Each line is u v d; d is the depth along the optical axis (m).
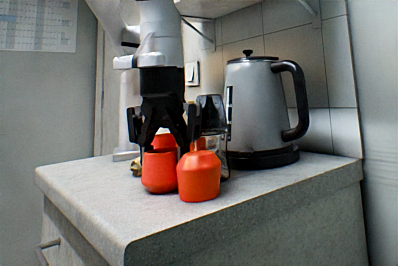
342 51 0.706
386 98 0.635
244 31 0.967
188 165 0.458
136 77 0.843
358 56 0.688
